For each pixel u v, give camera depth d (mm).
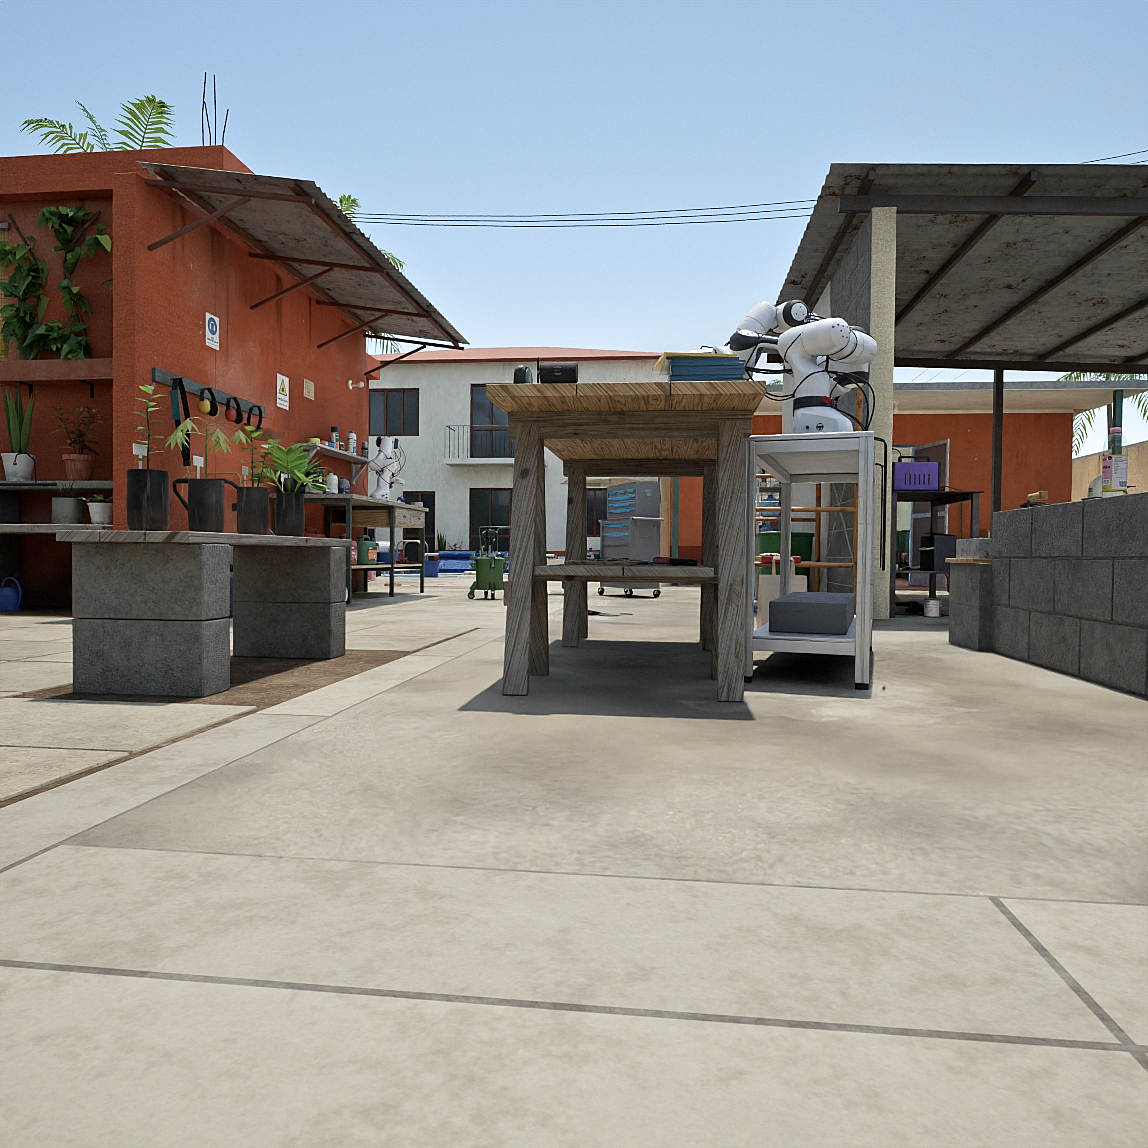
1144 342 8456
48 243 5787
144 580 2248
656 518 7748
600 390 2209
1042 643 3053
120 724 1865
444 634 4014
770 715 2076
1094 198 5129
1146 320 7744
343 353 7831
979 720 2038
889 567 5313
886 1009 728
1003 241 6064
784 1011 724
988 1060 655
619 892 976
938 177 5183
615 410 2436
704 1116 587
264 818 1233
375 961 805
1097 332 7961
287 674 2681
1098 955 831
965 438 11939
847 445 2487
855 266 5728
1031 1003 740
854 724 1974
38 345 5763
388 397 24246
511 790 1394
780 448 2555
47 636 3717
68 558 5825
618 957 818
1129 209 5107
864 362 2835
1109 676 2579
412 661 3037
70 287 5775
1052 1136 569
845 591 5926
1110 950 842
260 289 6254
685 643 3761
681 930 879
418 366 23985
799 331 2681
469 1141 559
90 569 2266
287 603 3086
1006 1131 573
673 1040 679
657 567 2338
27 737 1725
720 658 2277
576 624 3569
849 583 5799
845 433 2486
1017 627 3278
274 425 6504
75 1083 614
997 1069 643
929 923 901
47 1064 636
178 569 2236
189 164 5524
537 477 2453
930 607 5570
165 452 5116
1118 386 10331
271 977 772
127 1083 615
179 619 2241
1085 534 2743
